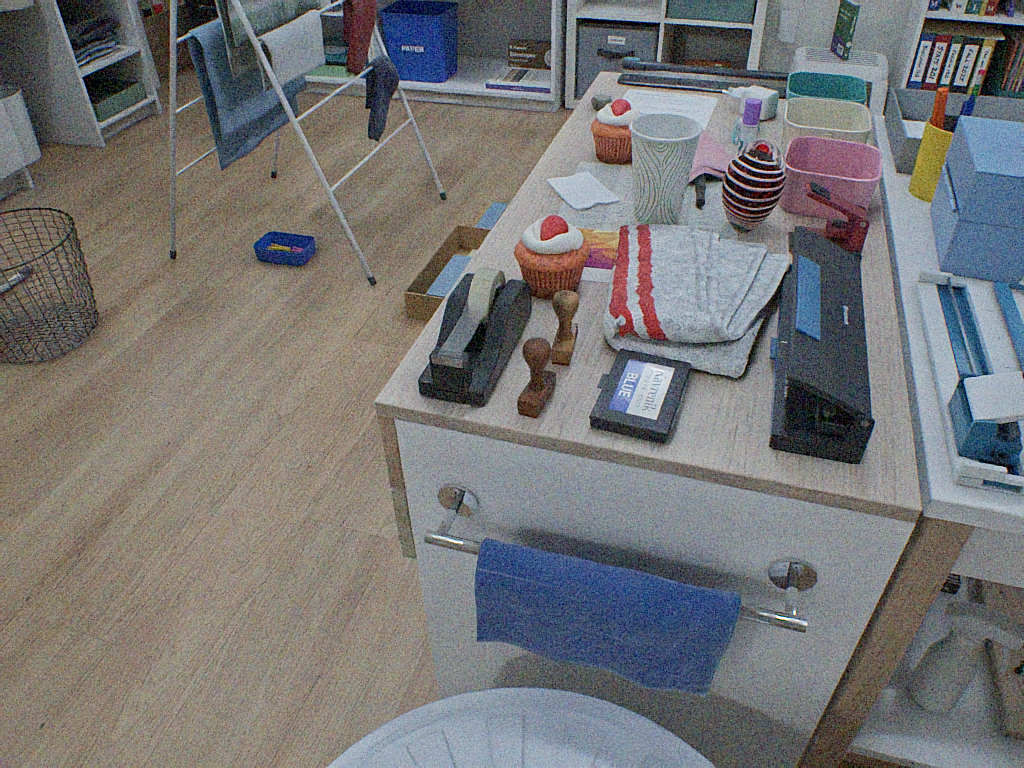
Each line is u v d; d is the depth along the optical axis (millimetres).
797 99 1058
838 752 893
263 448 1716
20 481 1651
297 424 1775
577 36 3141
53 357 1994
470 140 3060
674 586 612
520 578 642
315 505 1581
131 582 1439
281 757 1177
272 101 2312
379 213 2587
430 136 3103
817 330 615
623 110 996
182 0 3891
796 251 703
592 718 677
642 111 1176
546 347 616
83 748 1191
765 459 597
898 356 693
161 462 1688
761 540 623
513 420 639
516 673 873
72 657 1317
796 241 717
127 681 1280
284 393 1863
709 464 594
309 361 1960
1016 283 815
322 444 1722
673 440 616
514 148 2987
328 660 1307
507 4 3480
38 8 2799
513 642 706
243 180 2825
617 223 898
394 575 1441
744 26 2894
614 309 696
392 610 1382
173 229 2297
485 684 912
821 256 711
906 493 566
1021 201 764
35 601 1408
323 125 3231
